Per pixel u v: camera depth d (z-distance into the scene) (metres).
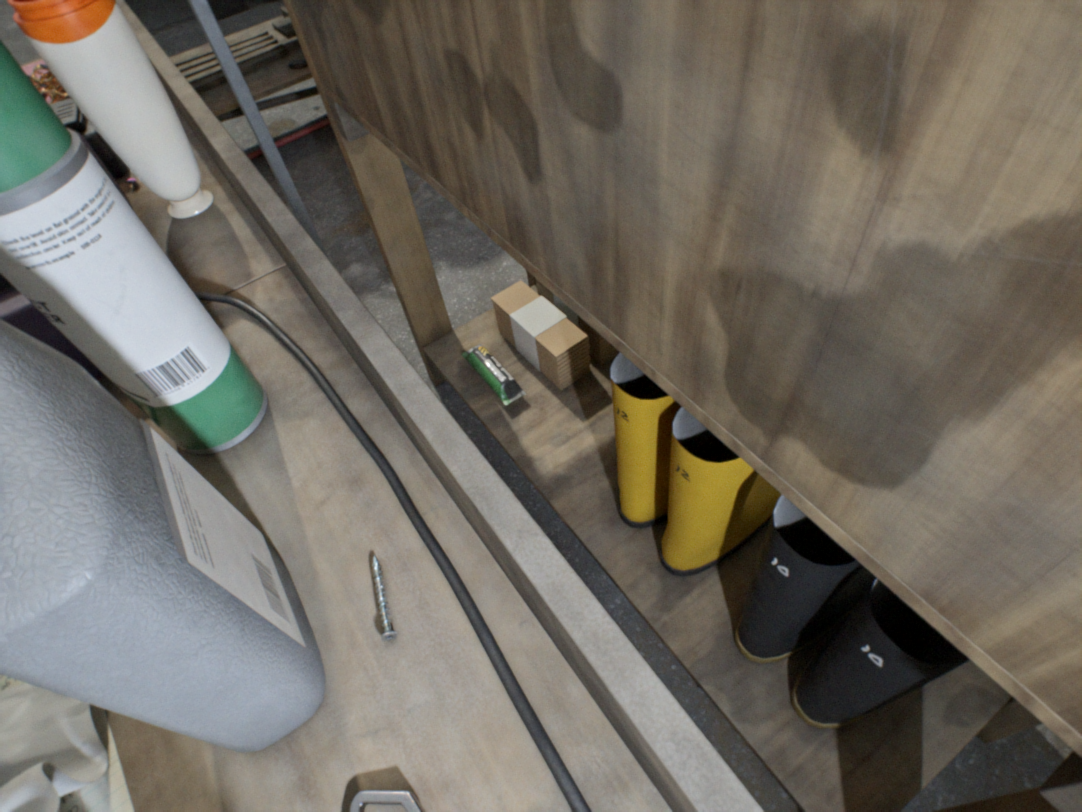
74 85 0.481
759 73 0.294
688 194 0.381
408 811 0.265
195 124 0.576
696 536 0.914
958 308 0.271
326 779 0.285
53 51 0.461
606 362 1.359
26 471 0.172
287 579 0.332
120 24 0.476
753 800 0.203
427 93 0.640
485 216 0.683
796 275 0.341
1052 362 0.249
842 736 0.881
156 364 0.345
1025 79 0.208
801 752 0.876
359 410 0.418
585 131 0.438
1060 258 0.227
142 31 0.715
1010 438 0.283
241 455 0.407
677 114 0.353
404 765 0.285
